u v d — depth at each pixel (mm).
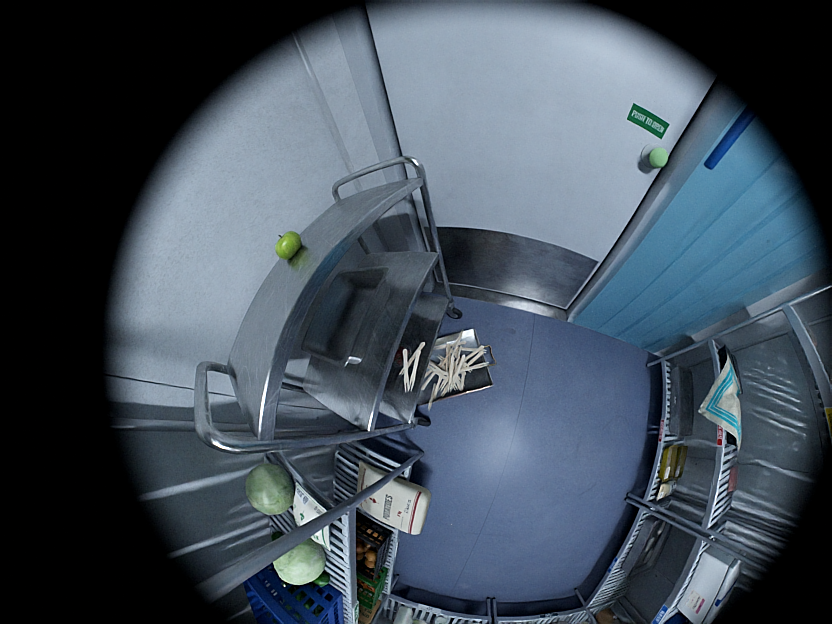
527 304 1087
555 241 607
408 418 689
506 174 369
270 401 107
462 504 698
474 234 696
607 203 323
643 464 655
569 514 616
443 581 399
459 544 573
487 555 528
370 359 445
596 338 1004
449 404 900
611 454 737
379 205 216
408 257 576
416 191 482
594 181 270
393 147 246
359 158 247
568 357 967
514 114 136
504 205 510
